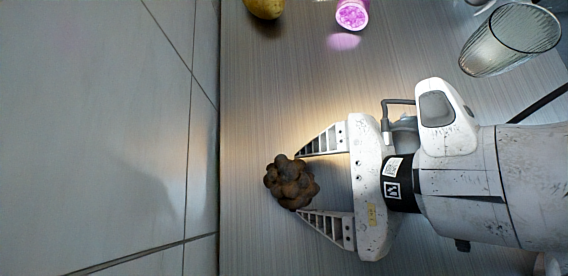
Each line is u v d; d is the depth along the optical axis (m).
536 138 0.150
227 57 0.432
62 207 0.116
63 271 0.115
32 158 0.105
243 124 0.391
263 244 0.335
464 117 0.174
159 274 0.195
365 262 0.325
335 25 0.449
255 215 0.347
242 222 0.345
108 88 0.153
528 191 0.141
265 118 0.394
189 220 0.264
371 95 0.402
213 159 0.375
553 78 0.404
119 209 0.154
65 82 0.123
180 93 0.266
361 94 0.403
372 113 0.392
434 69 0.415
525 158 0.146
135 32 0.188
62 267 0.115
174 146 0.241
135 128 0.178
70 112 0.124
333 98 0.402
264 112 0.397
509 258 0.324
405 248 0.330
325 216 0.282
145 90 0.196
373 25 0.447
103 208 0.141
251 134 0.386
